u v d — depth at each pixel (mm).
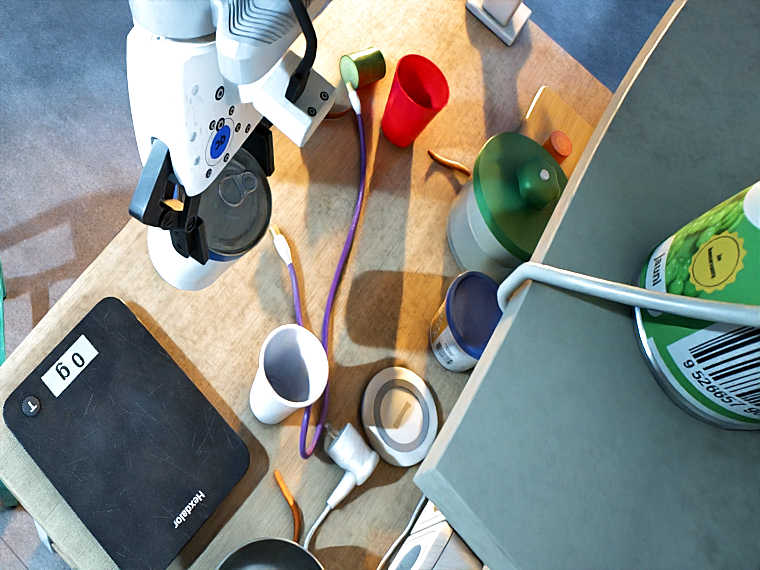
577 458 232
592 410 237
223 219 517
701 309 196
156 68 382
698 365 223
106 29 1979
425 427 734
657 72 287
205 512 699
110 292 782
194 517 698
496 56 904
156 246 592
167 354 744
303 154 839
